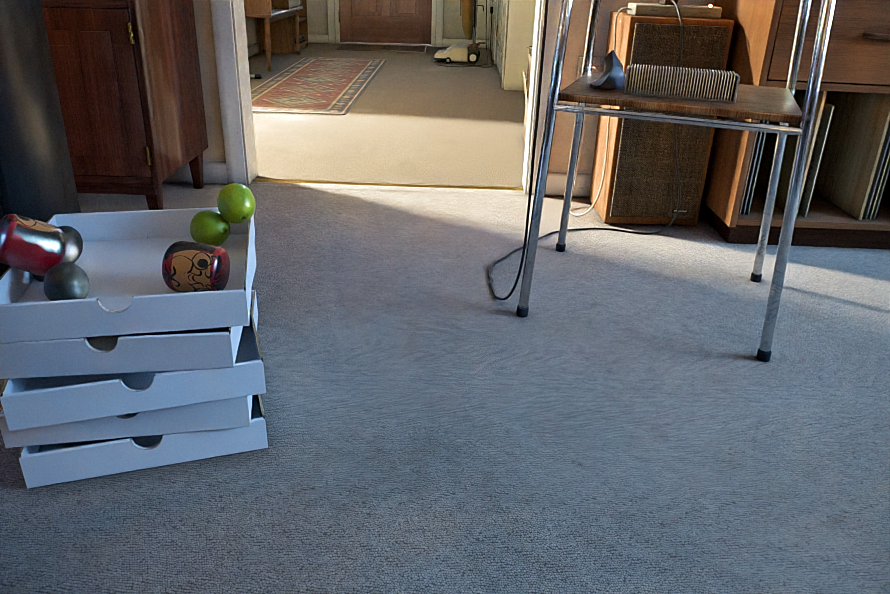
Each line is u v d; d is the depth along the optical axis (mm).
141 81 1859
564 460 1134
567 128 2338
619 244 2023
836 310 1670
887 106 1886
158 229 1314
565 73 2263
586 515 1022
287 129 3233
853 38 1757
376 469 1101
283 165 2676
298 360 1390
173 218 1312
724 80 1364
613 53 1458
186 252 1073
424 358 1412
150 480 1060
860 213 2002
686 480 1098
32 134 1347
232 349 1023
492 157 2878
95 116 1898
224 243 1308
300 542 957
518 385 1332
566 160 2384
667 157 2071
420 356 1419
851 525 1015
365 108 3737
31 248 1025
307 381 1322
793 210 1321
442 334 1505
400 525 993
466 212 2238
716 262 1922
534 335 1513
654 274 1833
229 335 1006
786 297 1729
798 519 1024
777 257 1364
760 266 1787
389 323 1543
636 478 1099
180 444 1083
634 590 900
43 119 1414
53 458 1024
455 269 1823
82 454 1037
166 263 1069
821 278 1844
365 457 1126
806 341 1524
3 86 1216
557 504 1041
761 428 1228
